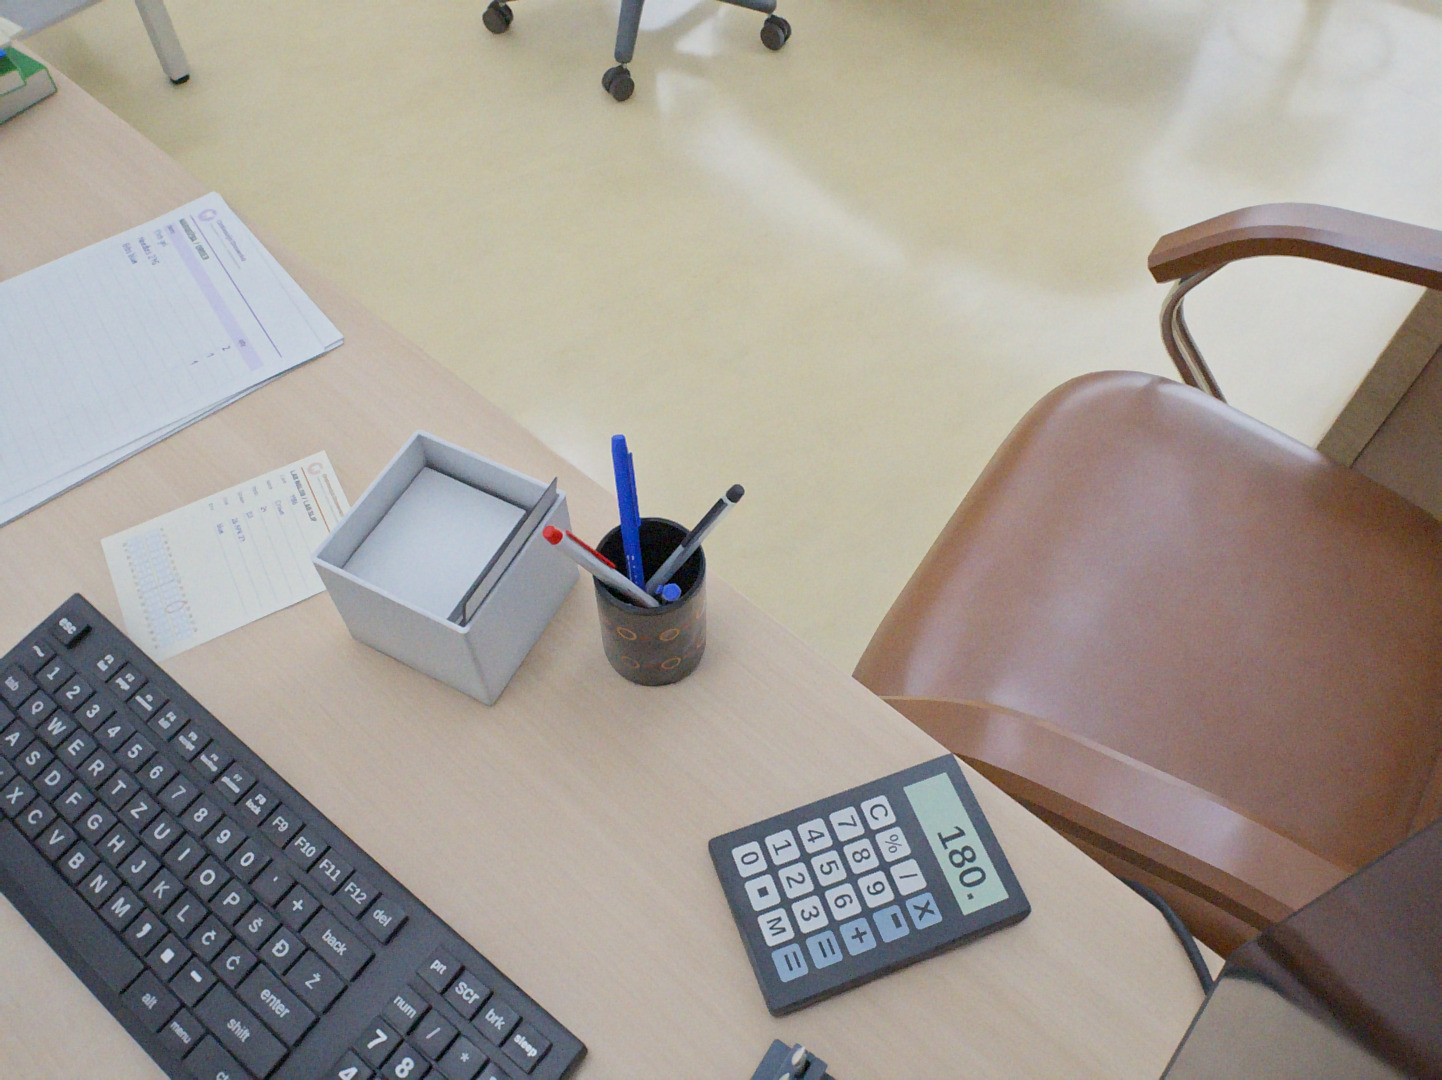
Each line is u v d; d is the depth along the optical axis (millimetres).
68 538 699
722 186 2023
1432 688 911
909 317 1845
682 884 584
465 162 2054
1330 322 1854
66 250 846
